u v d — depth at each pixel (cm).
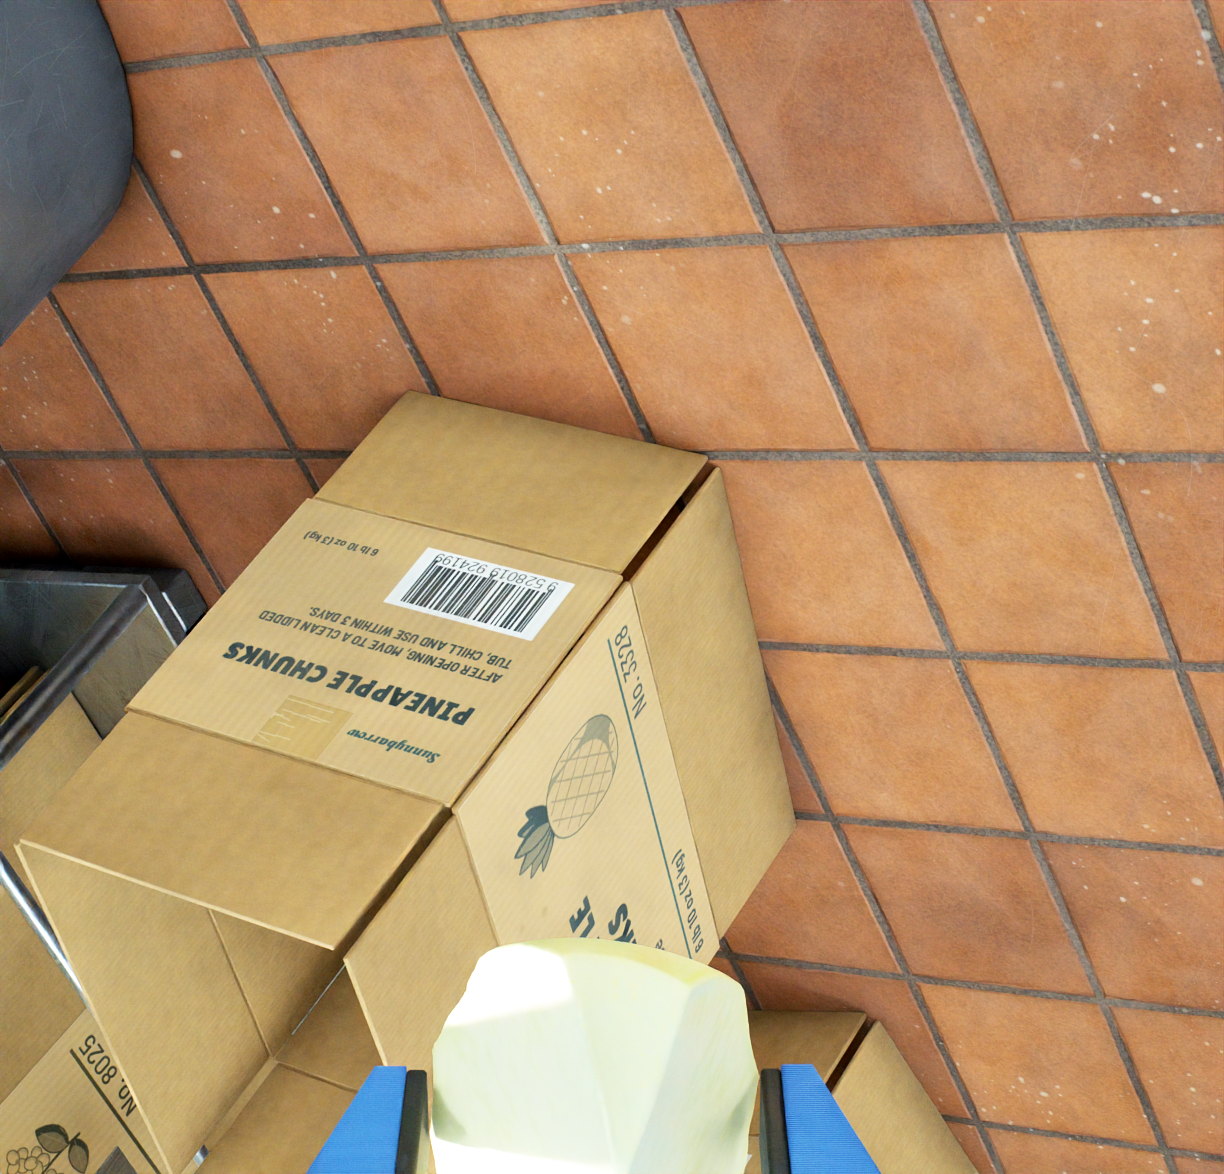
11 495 234.7
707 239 175.9
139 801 175.3
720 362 182.5
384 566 186.7
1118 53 151.3
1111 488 172.5
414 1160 28.1
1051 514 176.5
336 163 188.2
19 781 237.5
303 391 206.0
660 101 170.3
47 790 239.7
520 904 179.0
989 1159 226.7
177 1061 194.2
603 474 189.4
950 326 170.5
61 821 175.2
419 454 194.4
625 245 179.8
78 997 243.5
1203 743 183.0
